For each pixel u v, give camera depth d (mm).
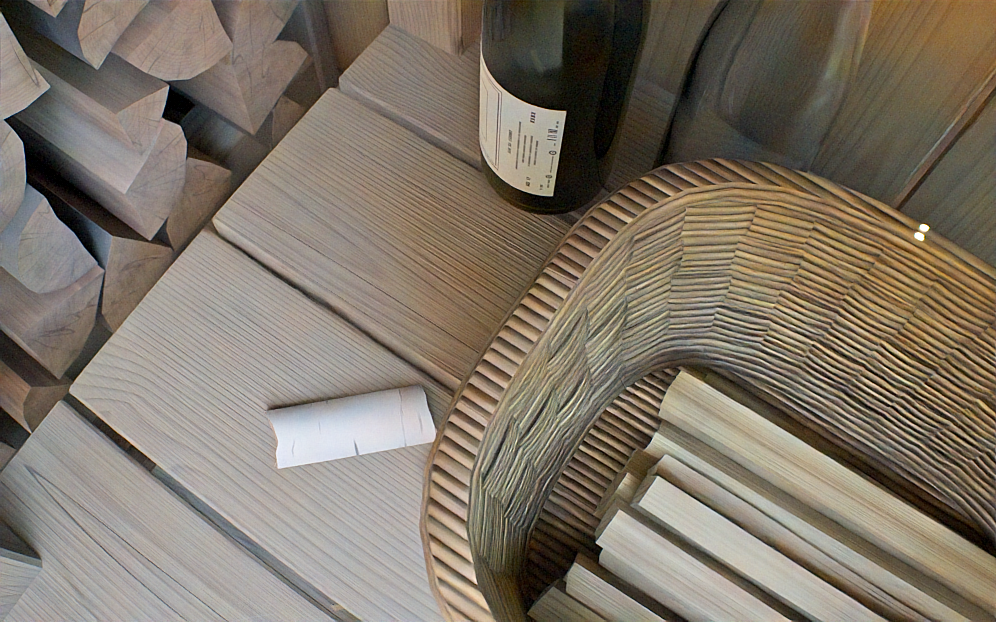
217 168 667
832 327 409
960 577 392
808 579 377
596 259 334
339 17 734
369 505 441
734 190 351
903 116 459
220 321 481
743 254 393
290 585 425
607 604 383
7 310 550
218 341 476
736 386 464
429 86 549
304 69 759
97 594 418
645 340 442
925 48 414
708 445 434
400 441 450
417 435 450
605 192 519
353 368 471
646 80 554
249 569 426
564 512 436
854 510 405
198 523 435
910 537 399
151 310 483
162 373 468
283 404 462
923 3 394
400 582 426
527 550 426
